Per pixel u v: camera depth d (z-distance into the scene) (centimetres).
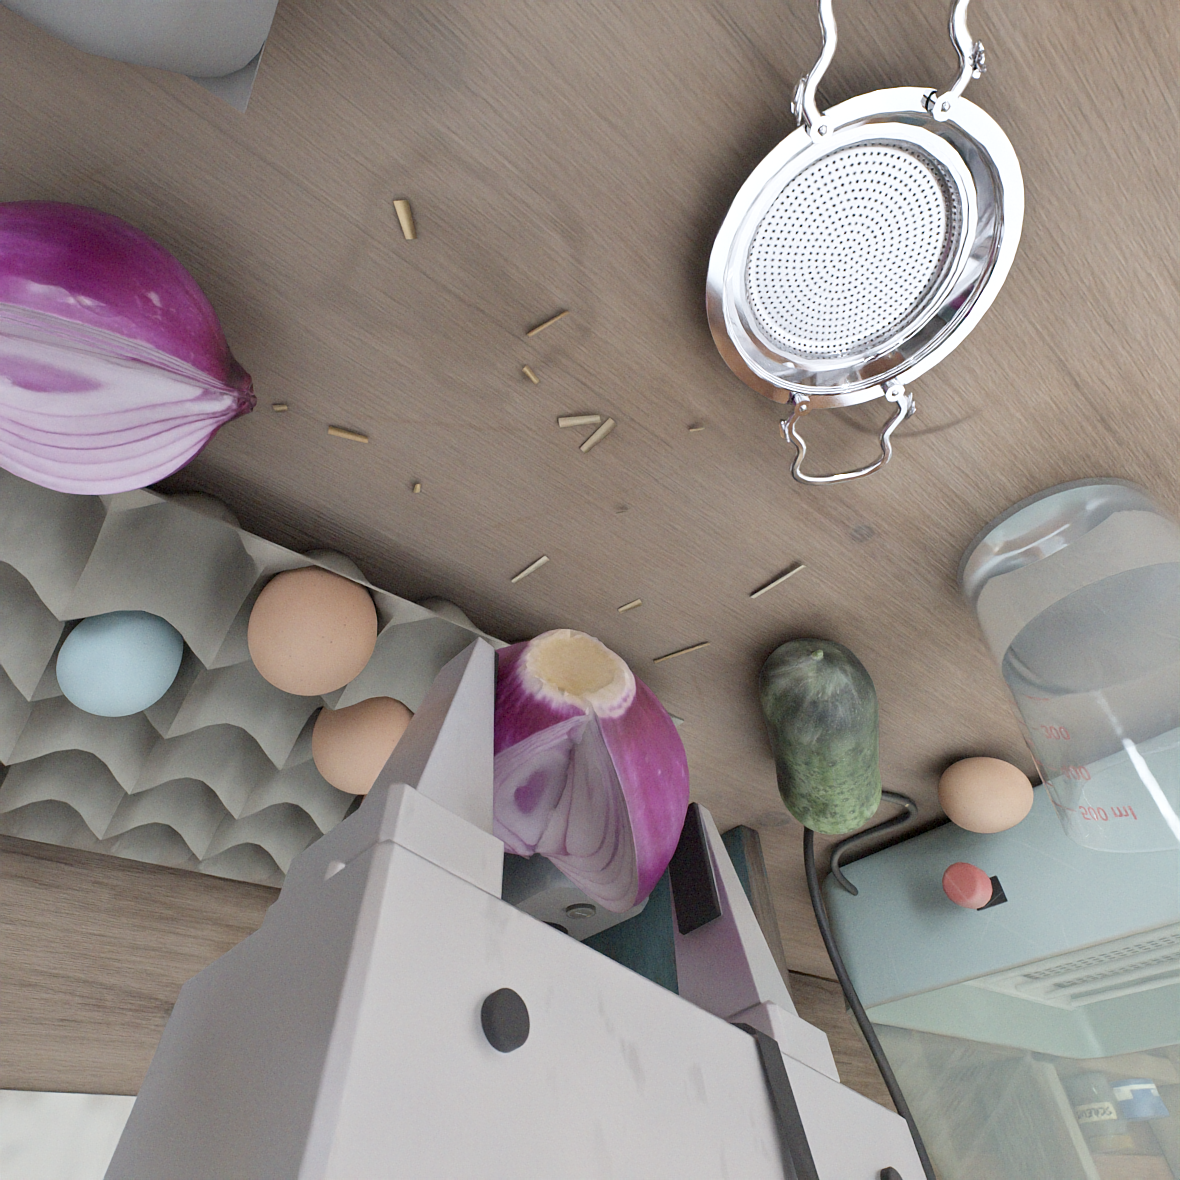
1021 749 43.9
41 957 38.8
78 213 16.4
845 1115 12.1
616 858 16.0
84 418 18.4
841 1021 78.8
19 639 28.1
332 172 18.8
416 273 20.8
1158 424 26.3
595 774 15.3
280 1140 6.0
